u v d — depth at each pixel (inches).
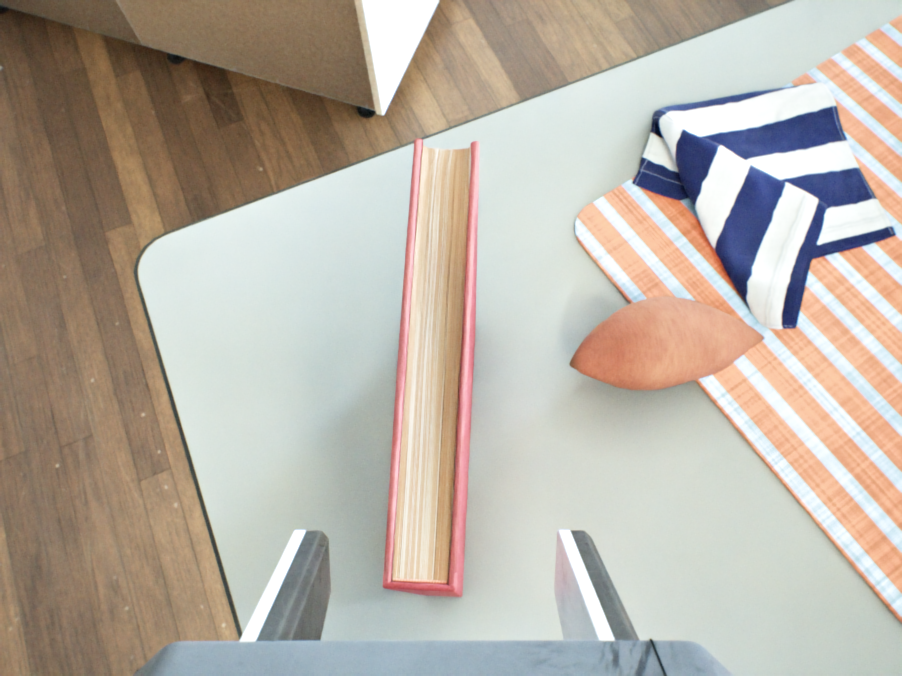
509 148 21.52
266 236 20.51
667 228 20.21
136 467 47.45
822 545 16.86
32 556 45.37
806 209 19.13
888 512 17.04
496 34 61.51
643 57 22.80
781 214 19.23
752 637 16.12
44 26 63.03
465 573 16.79
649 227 20.24
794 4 23.48
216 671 4.19
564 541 6.70
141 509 46.36
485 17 62.29
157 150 57.53
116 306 52.14
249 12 49.83
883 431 17.80
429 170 11.66
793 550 16.83
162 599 44.18
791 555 16.78
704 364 16.84
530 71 59.83
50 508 46.53
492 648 4.39
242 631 16.42
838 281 19.44
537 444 17.96
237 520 17.40
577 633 5.95
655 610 16.38
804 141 21.02
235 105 59.15
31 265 53.65
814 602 16.38
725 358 17.10
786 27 23.11
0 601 44.37
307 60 52.47
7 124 58.89
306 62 52.73
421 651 4.36
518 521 17.23
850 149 21.02
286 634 5.23
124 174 56.69
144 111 59.11
